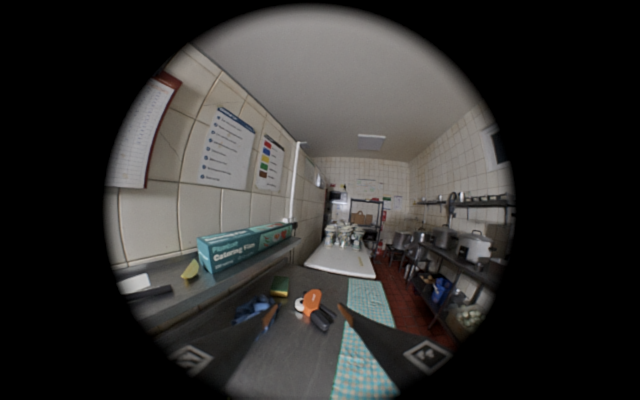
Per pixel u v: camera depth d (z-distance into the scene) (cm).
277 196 68.8
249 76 77.8
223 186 34.3
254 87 97.3
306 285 56.2
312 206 136.8
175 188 18.8
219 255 23.2
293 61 65.0
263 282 53.4
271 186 61.6
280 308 37.6
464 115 49.1
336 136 225.2
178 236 20.1
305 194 111.8
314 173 131.7
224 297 31.1
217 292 17.8
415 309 85.2
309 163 112.6
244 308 29.3
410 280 124.4
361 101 115.0
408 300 105.5
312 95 118.6
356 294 48.4
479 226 52.7
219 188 33.1
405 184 270.2
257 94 111.3
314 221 151.5
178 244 19.9
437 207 143.5
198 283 15.8
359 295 47.4
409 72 47.0
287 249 50.6
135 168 7.8
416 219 216.0
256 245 37.5
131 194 8.0
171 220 18.2
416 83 54.9
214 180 30.4
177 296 10.1
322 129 205.5
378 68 57.8
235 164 37.6
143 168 9.5
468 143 58.5
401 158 251.2
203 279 17.7
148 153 9.8
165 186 16.0
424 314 71.6
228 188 36.9
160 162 13.5
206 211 29.1
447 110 61.6
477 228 55.3
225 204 36.3
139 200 9.9
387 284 155.1
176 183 18.9
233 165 36.8
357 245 111.8
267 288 49.2
